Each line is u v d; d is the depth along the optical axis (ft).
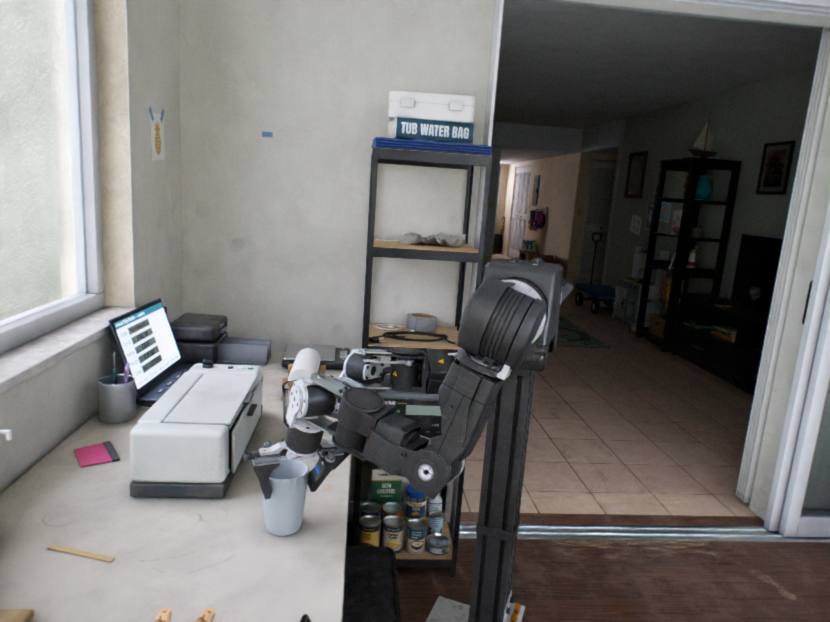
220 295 7.115
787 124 15.485
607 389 14.174
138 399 5.076
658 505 8.813
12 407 3.682
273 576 2.917
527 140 29.965
